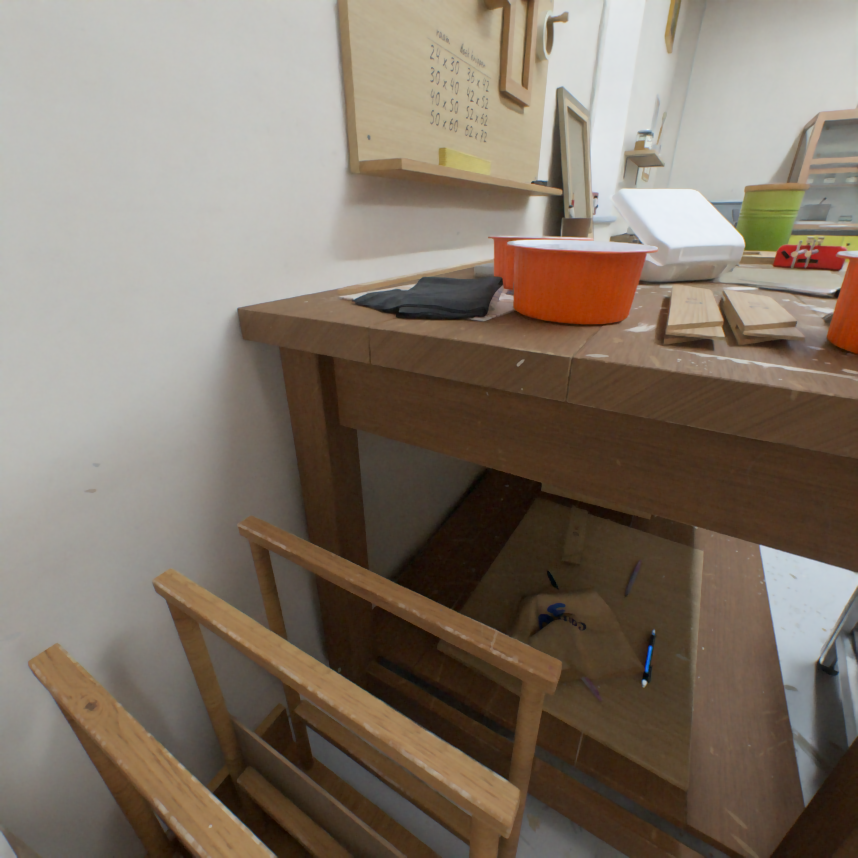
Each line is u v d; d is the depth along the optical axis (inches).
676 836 29.15
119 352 17.49
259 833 27.33
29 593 16.56
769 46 138.45
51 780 18.74
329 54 23.29
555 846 28.68
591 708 29.59
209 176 19.12
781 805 25.07
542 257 17.01
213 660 25.26
